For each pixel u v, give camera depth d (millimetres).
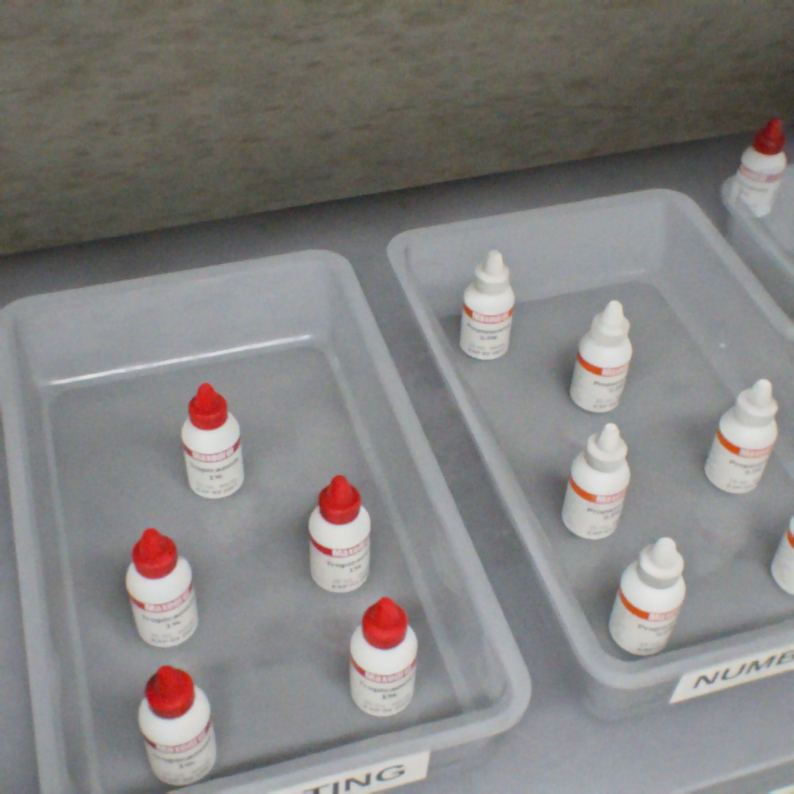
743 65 766
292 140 697
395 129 715
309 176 719
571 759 450
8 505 527
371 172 732
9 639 479
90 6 602
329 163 717
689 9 721
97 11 605
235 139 684
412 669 441
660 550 443
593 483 494
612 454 487
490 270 563
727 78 769
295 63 662
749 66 768
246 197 716
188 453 510
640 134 779
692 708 467
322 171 720
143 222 705
